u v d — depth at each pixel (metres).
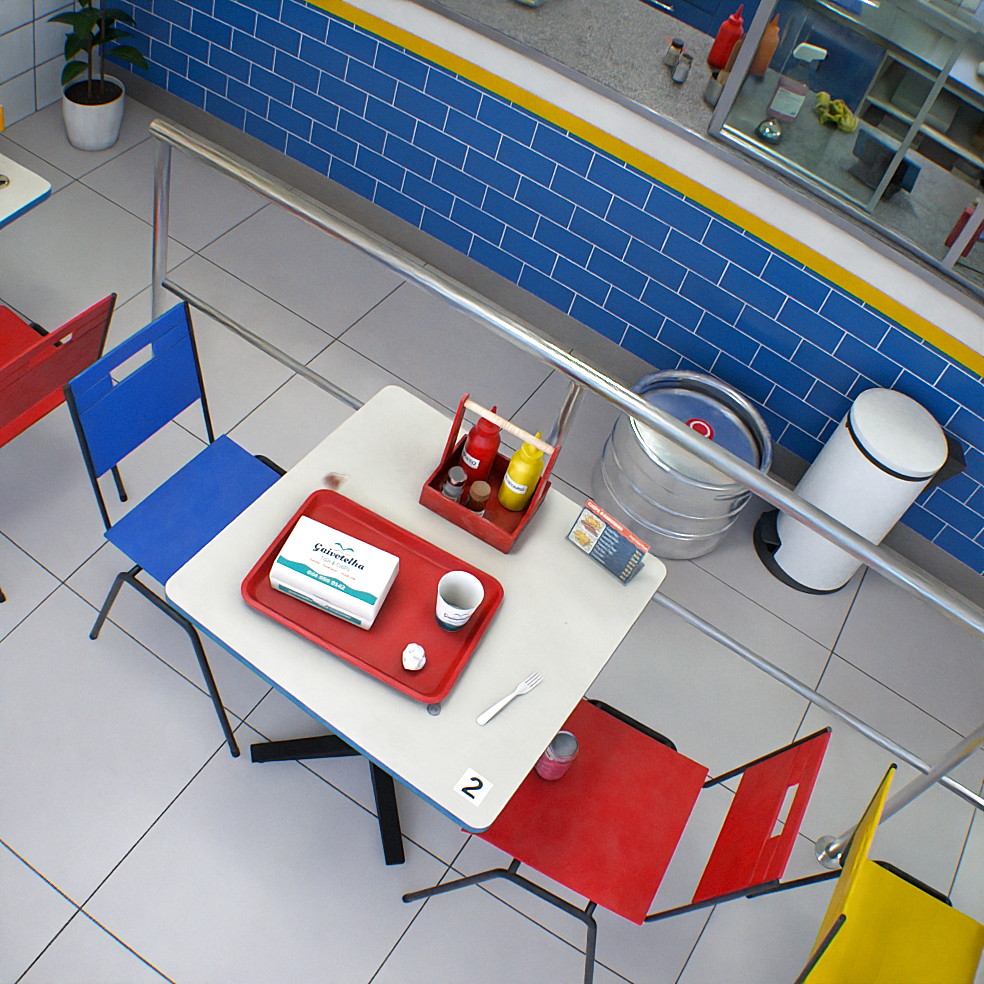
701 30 4.265
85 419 2.016
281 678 1.761
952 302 2.738
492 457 2.050
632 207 3.099
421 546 1.978
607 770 2.134
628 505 3.016
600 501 3.124
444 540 2.019
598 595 2.028
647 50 3.070
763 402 3.290
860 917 2.047
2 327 2.449
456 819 1.694
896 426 2.796
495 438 2.023
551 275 3.417
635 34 3.125
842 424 2.869
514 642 1.918
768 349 3.160
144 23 3.605
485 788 1.729
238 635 1.789
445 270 3.642
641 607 2.035
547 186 3.207
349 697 1.771
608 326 3.427
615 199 3.112
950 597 1.939
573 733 2.167
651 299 3.273
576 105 2.975
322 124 3.500
